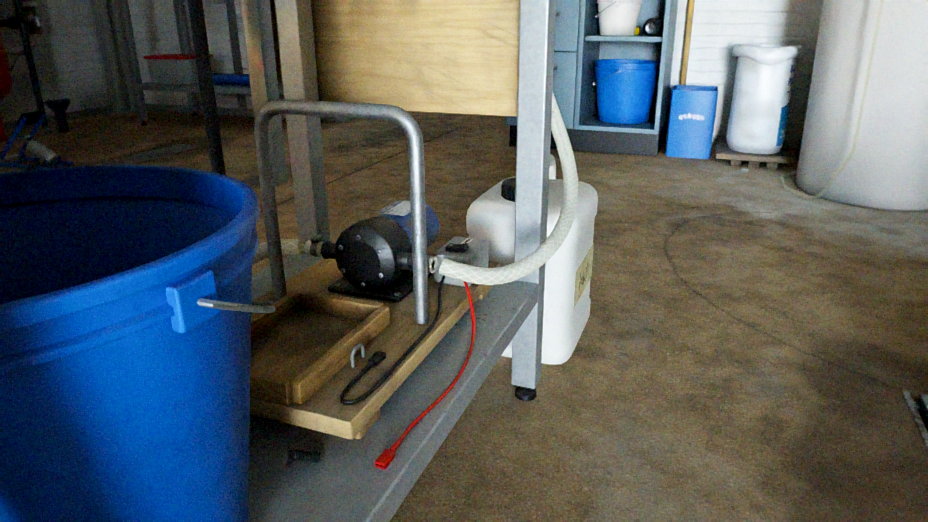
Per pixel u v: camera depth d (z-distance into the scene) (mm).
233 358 368
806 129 2102
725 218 1854
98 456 296
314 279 831
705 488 797
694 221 1827
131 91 3972
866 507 762
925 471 821
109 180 477
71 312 259
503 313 811
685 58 2743
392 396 635
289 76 932
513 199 1005
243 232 345
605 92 2691
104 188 478
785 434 899
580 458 854
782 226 1784
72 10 3596
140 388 301
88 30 3706
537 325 929
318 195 1000
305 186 988
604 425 922
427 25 898
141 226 486
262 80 954
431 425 590
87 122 3586
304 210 1004
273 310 389
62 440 281
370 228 753
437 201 2026
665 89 2655
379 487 512
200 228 469
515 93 886
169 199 480
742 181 2264
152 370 304
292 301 728
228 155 2704
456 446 878
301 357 642
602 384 1025
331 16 944
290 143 971
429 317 726
